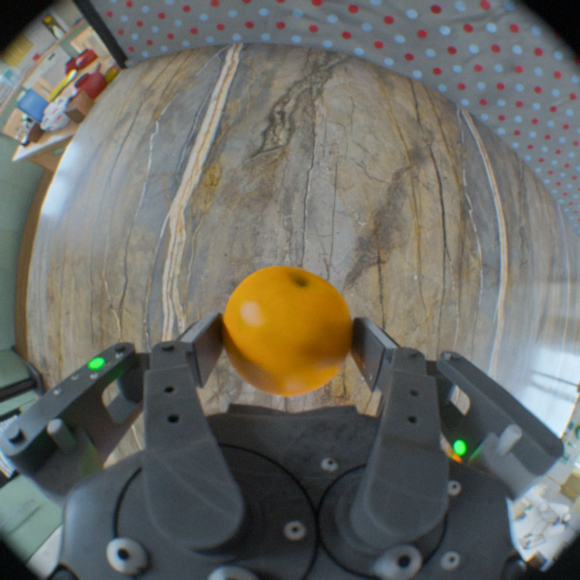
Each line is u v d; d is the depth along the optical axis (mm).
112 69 194
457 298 194
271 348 80
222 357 189
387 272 191
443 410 57
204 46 177
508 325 198
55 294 182
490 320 196
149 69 176
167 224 185
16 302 953
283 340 79
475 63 90
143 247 185
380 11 80
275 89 184
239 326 87
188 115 182
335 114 187
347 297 191
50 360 183
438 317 194
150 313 187
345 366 192
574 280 206
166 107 181
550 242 200
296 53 182
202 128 184
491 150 192
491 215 194
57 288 182
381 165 189
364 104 187
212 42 171
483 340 196
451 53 99
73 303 184
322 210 189
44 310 182
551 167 144
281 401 191
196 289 188
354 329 107
